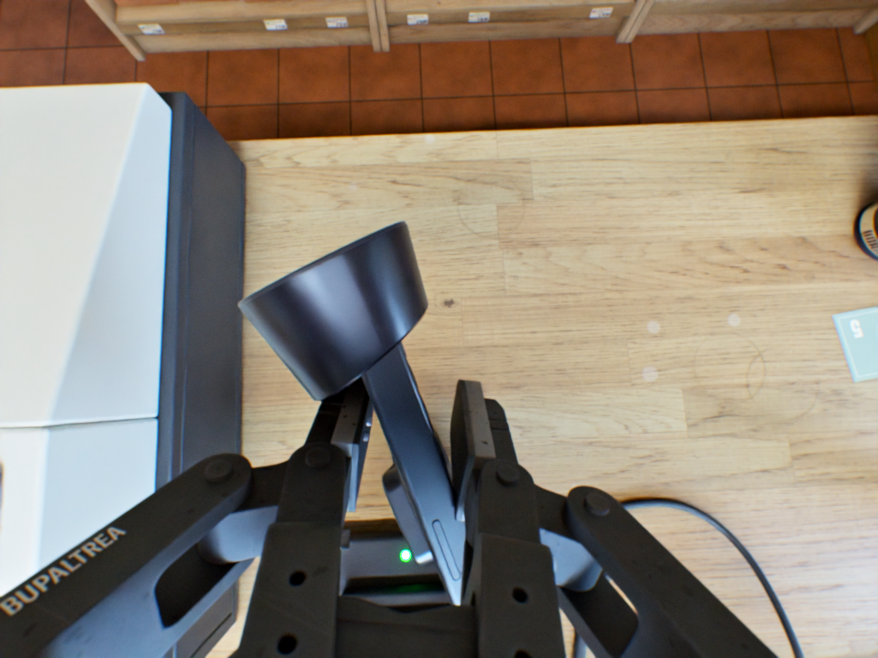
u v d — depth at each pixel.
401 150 0.412
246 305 0.092
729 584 0.357
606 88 1.436
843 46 1.461
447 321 0.388
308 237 0.399
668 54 1.455
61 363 0.203
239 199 0.387
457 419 0.127
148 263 0.268
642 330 0.388
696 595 0.074
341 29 1.390
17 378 0.200
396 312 0.093
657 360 0.384
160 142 0.286
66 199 0.239
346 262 0.086
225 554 0.087
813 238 0.401
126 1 1.296
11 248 0.227
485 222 0.402
